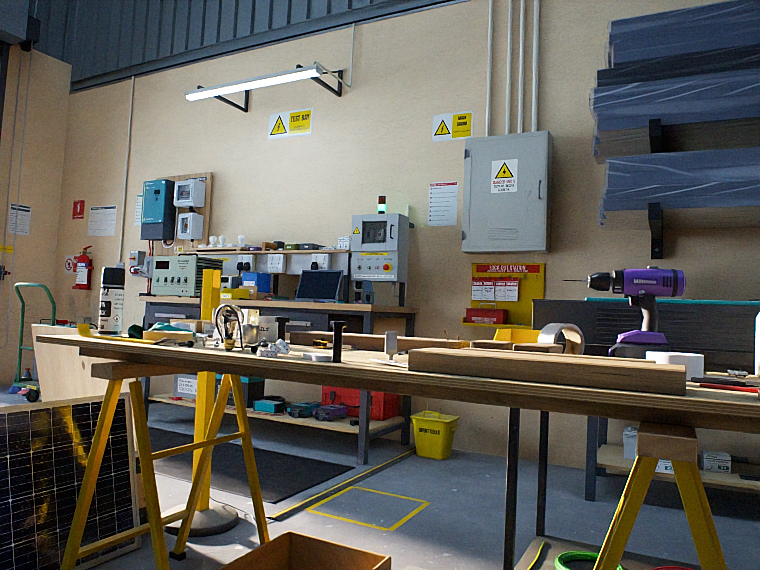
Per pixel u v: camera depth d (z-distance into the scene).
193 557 1.883
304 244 3.931
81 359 2.163
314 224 4.225
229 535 2.085
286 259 4.033
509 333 1.443
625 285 1.244
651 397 0.806
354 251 3.741
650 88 2.593
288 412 3.549
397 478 2.917
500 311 3.390
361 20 4.197
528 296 3.445
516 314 3.472
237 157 4.626
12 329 5.310
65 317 5.556
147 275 4.806
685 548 2.116
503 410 3.478
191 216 4.574
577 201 3.353
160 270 4.069
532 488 2.831
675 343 1.405
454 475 3.014
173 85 5.045
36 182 5.495
